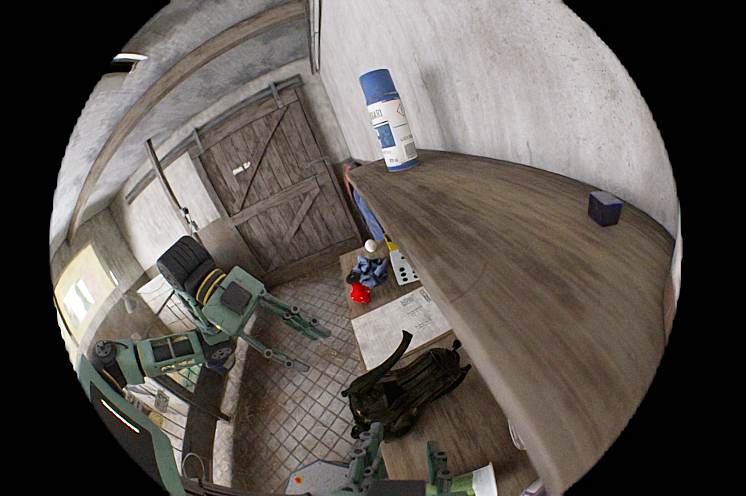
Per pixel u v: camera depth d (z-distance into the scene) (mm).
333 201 2362
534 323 78
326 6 530
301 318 306
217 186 1997
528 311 84
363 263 917
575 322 65
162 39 300
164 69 572
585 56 56
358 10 374
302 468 668
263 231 2369
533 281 96
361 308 753
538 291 90
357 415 314
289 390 1383
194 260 258
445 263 137
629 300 50
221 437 1031
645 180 61
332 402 1226
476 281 114
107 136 574
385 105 321
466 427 321
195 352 370
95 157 580
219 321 233
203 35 536
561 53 84
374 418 296
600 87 66
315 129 1940
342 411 1151
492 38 152
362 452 129
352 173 532
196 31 457
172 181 1839
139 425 129
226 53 885
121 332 1379
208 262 275
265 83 1649
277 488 676
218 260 2449
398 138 353
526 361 66
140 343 272
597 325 57
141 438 102
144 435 119
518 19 94
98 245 1311
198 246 268
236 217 2193
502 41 143
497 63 178
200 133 1669
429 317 614
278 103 1734
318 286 2460
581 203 127
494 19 123
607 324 53
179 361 327
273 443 998
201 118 1628
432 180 286
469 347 93
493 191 199
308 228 2473
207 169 1879
